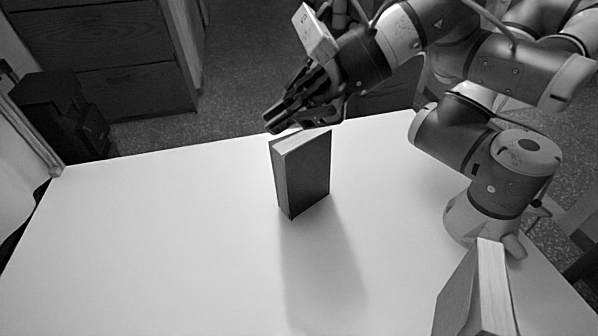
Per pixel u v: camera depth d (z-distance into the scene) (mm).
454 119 498
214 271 529
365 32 332
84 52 1706
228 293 500
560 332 443
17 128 632
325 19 3517
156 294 502
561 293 484
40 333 463
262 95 2311
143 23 1677
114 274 530
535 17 457
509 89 349
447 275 511
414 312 470
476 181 492
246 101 2254
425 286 499
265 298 492
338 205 627
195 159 745
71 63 1728
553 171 421
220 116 2120
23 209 619
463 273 372
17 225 607
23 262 553
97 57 1739
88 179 705
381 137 787
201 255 552
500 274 327
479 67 363
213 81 2497
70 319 477
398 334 448
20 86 1335
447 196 636
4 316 483
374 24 323
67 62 1720
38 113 1263
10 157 629
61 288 514
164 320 472
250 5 4000
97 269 538
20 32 1587
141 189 677
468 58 370
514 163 423
